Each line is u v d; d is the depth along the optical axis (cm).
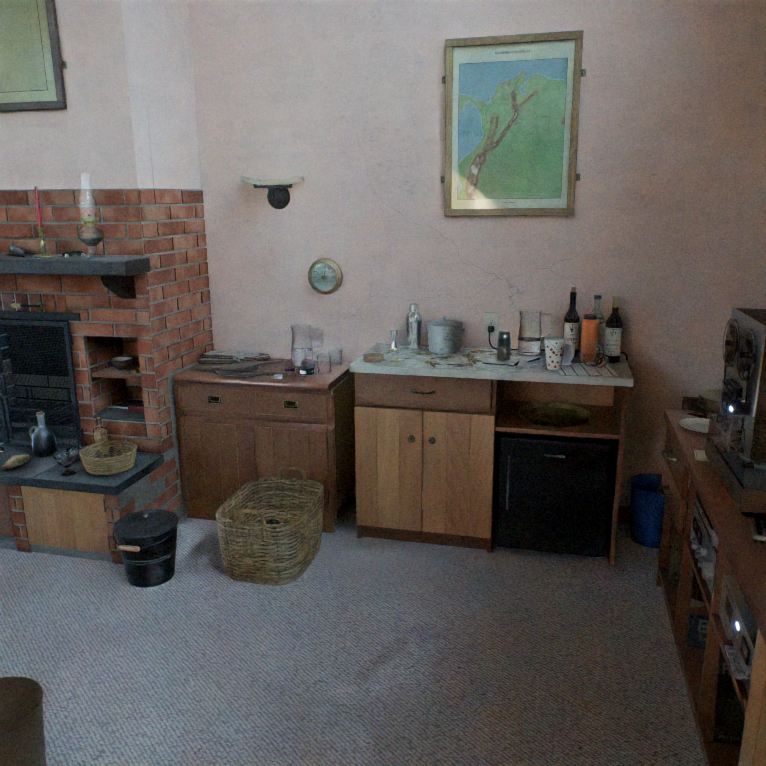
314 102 349.9
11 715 207.2
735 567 168.5
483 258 349.3
